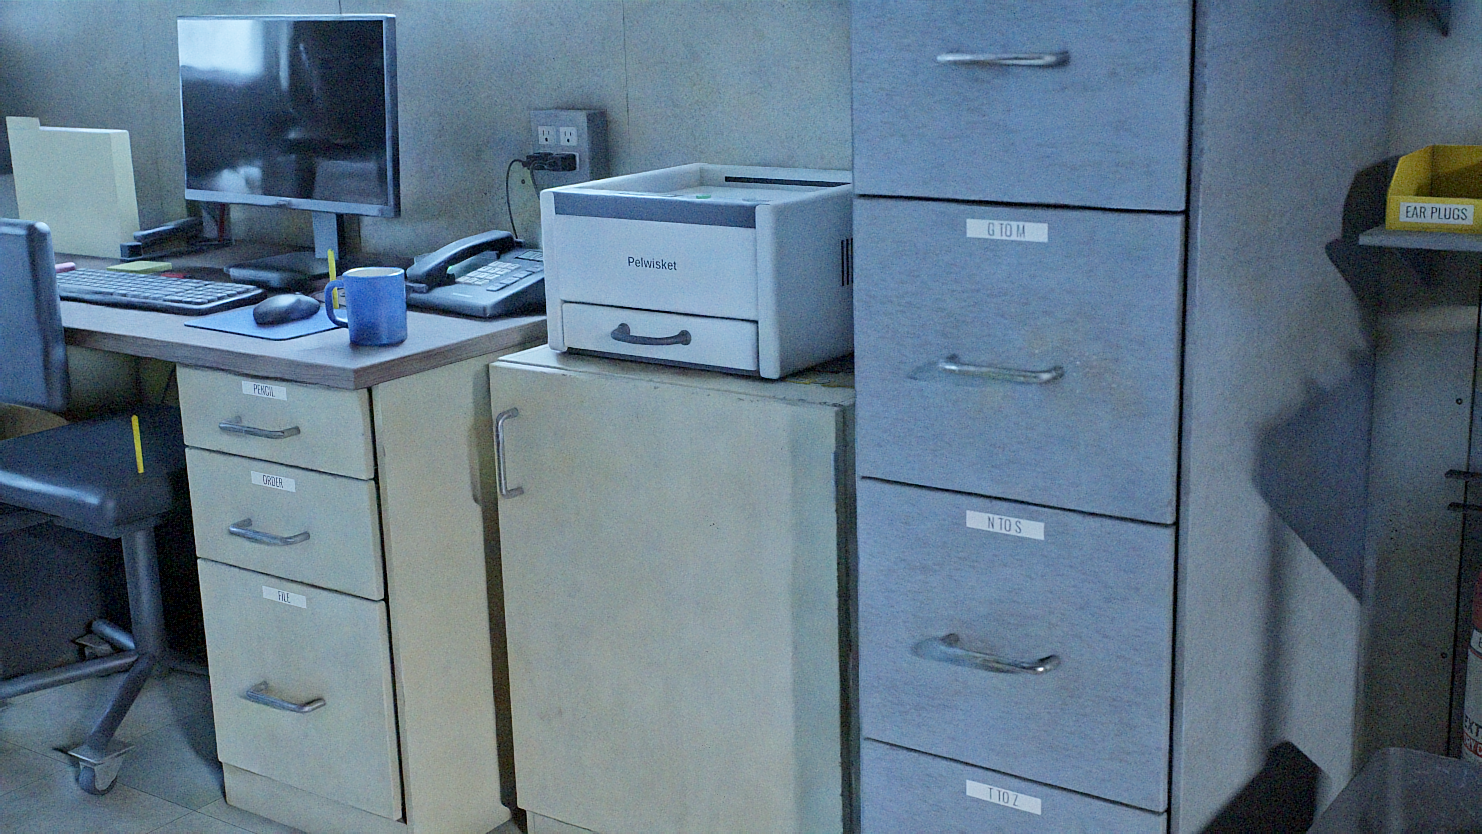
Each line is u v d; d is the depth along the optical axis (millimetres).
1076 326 1788
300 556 2497
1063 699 1891
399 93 3134
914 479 1939
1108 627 1841
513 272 2697
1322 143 1975
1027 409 1840
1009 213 1803
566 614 2433
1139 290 1741
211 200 3146
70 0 3605
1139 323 1748
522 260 2746
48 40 3675
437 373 2443
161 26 3462
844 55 2598
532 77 2950
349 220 3278
